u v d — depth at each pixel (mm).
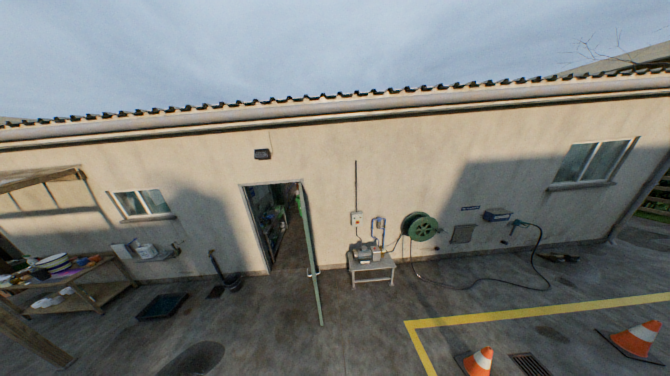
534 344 1727
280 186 5426
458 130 2107
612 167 2475
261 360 1791
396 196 2457
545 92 1683
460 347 1761
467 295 2318
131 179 2181
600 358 1571
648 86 1713
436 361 1668
